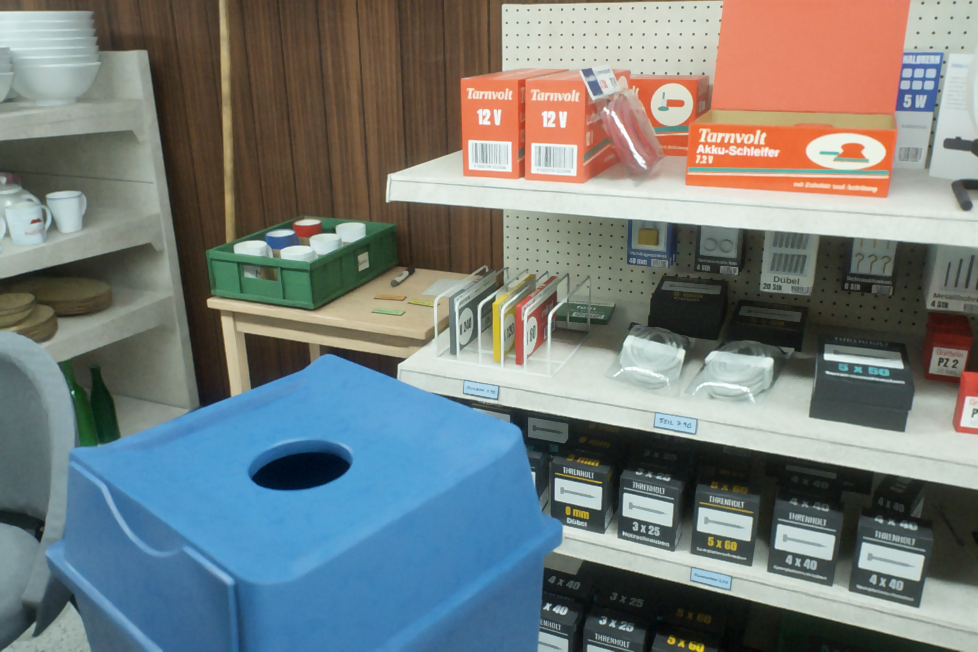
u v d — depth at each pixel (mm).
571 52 1752
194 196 2504
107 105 2228
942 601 1338
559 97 1301
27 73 2110
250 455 1130
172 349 2614
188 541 889
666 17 1654
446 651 1053
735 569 1423
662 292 1703
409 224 2235
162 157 2428
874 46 1337
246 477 1077
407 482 1059
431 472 1081
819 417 1322
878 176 1192
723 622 1626
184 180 2500
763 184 1259
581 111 1294
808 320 1737
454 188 1389
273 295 1951
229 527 946
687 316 1653
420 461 1109
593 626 1620
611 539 1509
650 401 1394
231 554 873
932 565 1425
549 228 1903
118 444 1126
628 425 1395
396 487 1048
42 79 2127
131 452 1127
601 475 1482
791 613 1726
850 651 1547
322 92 2209
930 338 1474
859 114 1353
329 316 1888
